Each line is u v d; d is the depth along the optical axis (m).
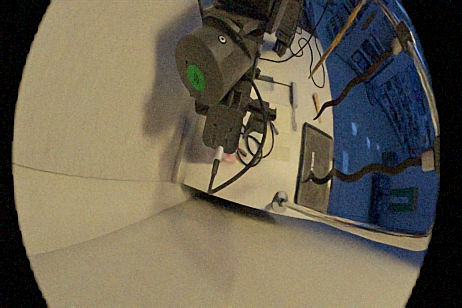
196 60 0.086
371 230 0.061
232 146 0.148
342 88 1.462
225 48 0.080
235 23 0.076
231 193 0.387
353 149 1.316
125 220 0.166
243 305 0.110
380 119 1.421
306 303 0.102
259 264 0.217
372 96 1.332
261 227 0.491
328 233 0.523
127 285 0.072
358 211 1.180
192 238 0.251
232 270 0.183
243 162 0.390
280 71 0.446
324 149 0.397
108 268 0.071
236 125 0.147
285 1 0.069
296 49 0.469
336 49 1.492
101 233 0.104
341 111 1.397
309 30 0.500
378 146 1.323
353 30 0.871
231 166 0.397
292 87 0.416
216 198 0.889
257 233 0.408
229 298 0.119
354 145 1.324
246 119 0.417
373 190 1.208
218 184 0.390
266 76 0.441
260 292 0.137
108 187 0.124
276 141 0.407
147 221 0.229
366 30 0.621
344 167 1.282
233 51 0.086
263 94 0.430
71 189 0.057
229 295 0.124
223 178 0.393
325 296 0.103
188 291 0.112
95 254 0.070
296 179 0.390
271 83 0.437
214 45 0.074
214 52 0.074
